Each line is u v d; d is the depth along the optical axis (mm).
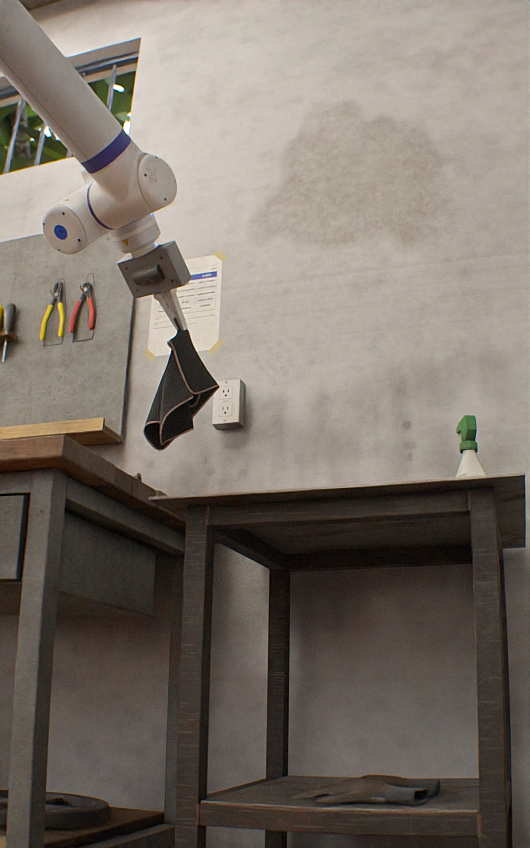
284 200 2256
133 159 1353
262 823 1179
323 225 2189
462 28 2284
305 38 2450
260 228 2248
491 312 1962
